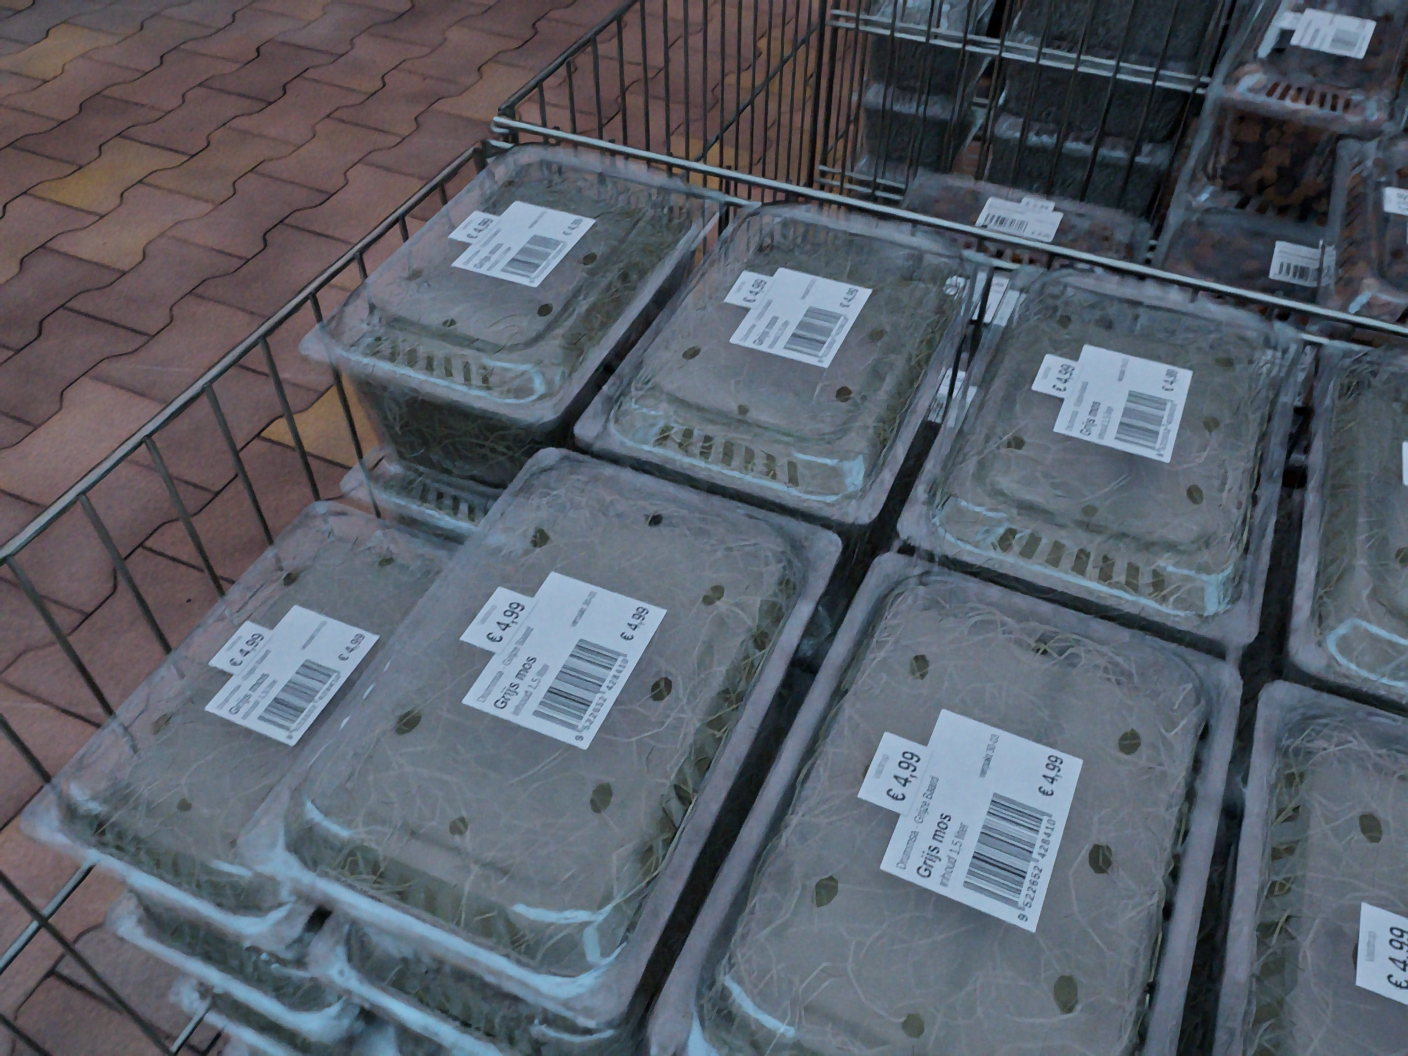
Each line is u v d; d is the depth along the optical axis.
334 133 1.936
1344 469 0.477
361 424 1.437
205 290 1.632
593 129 1.943
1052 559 0.455
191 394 0.523
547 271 0.548
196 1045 0.928
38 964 0.973
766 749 0.497
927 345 0.543
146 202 1.791
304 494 1.354
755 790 0.495
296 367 1.514
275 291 1.630
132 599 1.246
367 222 1.750
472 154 0.670
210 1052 0.924
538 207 0.586
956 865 0.340
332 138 1.925
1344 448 0.500
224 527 1.318
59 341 1.553
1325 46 0.775
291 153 1.892
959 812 0.352
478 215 0.581
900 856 0.342
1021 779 0.360
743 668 0.420
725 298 0.532
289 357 1.529
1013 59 1.145
